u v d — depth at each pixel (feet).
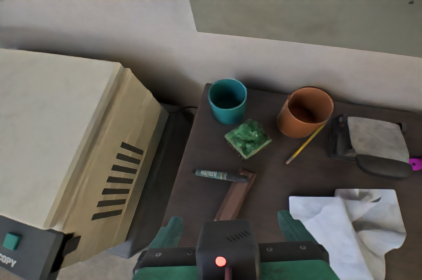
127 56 1.826
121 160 1.651
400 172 1.144
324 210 1.288
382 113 1.602
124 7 1.259
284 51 1.337
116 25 1.442
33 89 1.399
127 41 1.603
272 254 0.419
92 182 1.373
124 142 1.629
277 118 1.637
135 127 1.745
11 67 1.485
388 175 1.150
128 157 1.735
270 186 1.522
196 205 1.532
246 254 0.338
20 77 1.445
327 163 1.530
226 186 1.553
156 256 0.444
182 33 1.381
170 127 2.385
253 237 0.372
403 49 0.778
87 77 1.383
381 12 0.657
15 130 1.312
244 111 1.591
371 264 1.204
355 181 1.472
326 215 1.272
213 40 1.383
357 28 0.738
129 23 1.393
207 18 0.850
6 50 1.546
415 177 1.438
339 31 0.768
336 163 1.524
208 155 1.640
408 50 0.776
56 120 1.303
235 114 1.491
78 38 1.706
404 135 1.534
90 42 1.728
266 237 1.421
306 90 1.381
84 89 1.355
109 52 1.824
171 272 0.386
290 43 1.256
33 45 1.992
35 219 1.121
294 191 1.494
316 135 1.602
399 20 0.667
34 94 1.385
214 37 1.353
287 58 1.397
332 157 1.500
